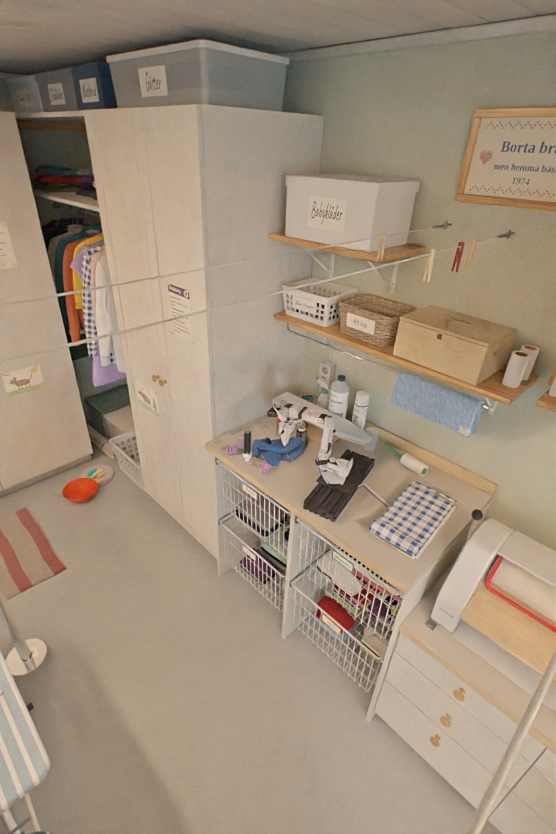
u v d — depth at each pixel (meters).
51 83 2.067
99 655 2.005
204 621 2.162
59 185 2.452
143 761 1.668
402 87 1.399
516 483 1.596
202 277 1.557
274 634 2.115
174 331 1.844
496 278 1.400
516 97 1.201
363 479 1.648
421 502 1.563
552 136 1.166
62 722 1.771
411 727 1.615
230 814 1.543
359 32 1.336
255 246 1.648
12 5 1.174
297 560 1.839
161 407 2.183
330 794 1.599
